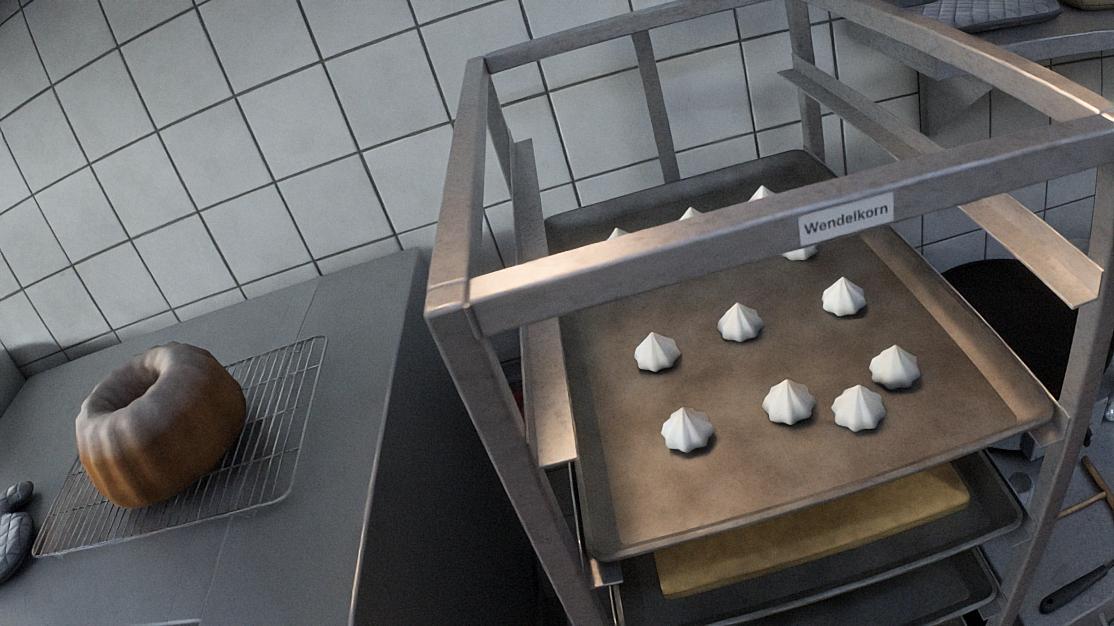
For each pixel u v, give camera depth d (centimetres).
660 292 79.9
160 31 88.8
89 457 67.5
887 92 102.2
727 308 73.9
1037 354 91.6
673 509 54.4
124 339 117.5
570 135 103.7
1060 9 75.3
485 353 37.8
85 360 112.1
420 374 90.6
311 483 67.8
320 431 74.7
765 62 98.9
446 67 96.6
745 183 96.1
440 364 101.7
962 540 57.1
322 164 103.2
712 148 106.2
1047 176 33.7
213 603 57.2
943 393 55.1
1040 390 49.0
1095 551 76.6
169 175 101.4
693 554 64.6
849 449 53.8
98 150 97.5
